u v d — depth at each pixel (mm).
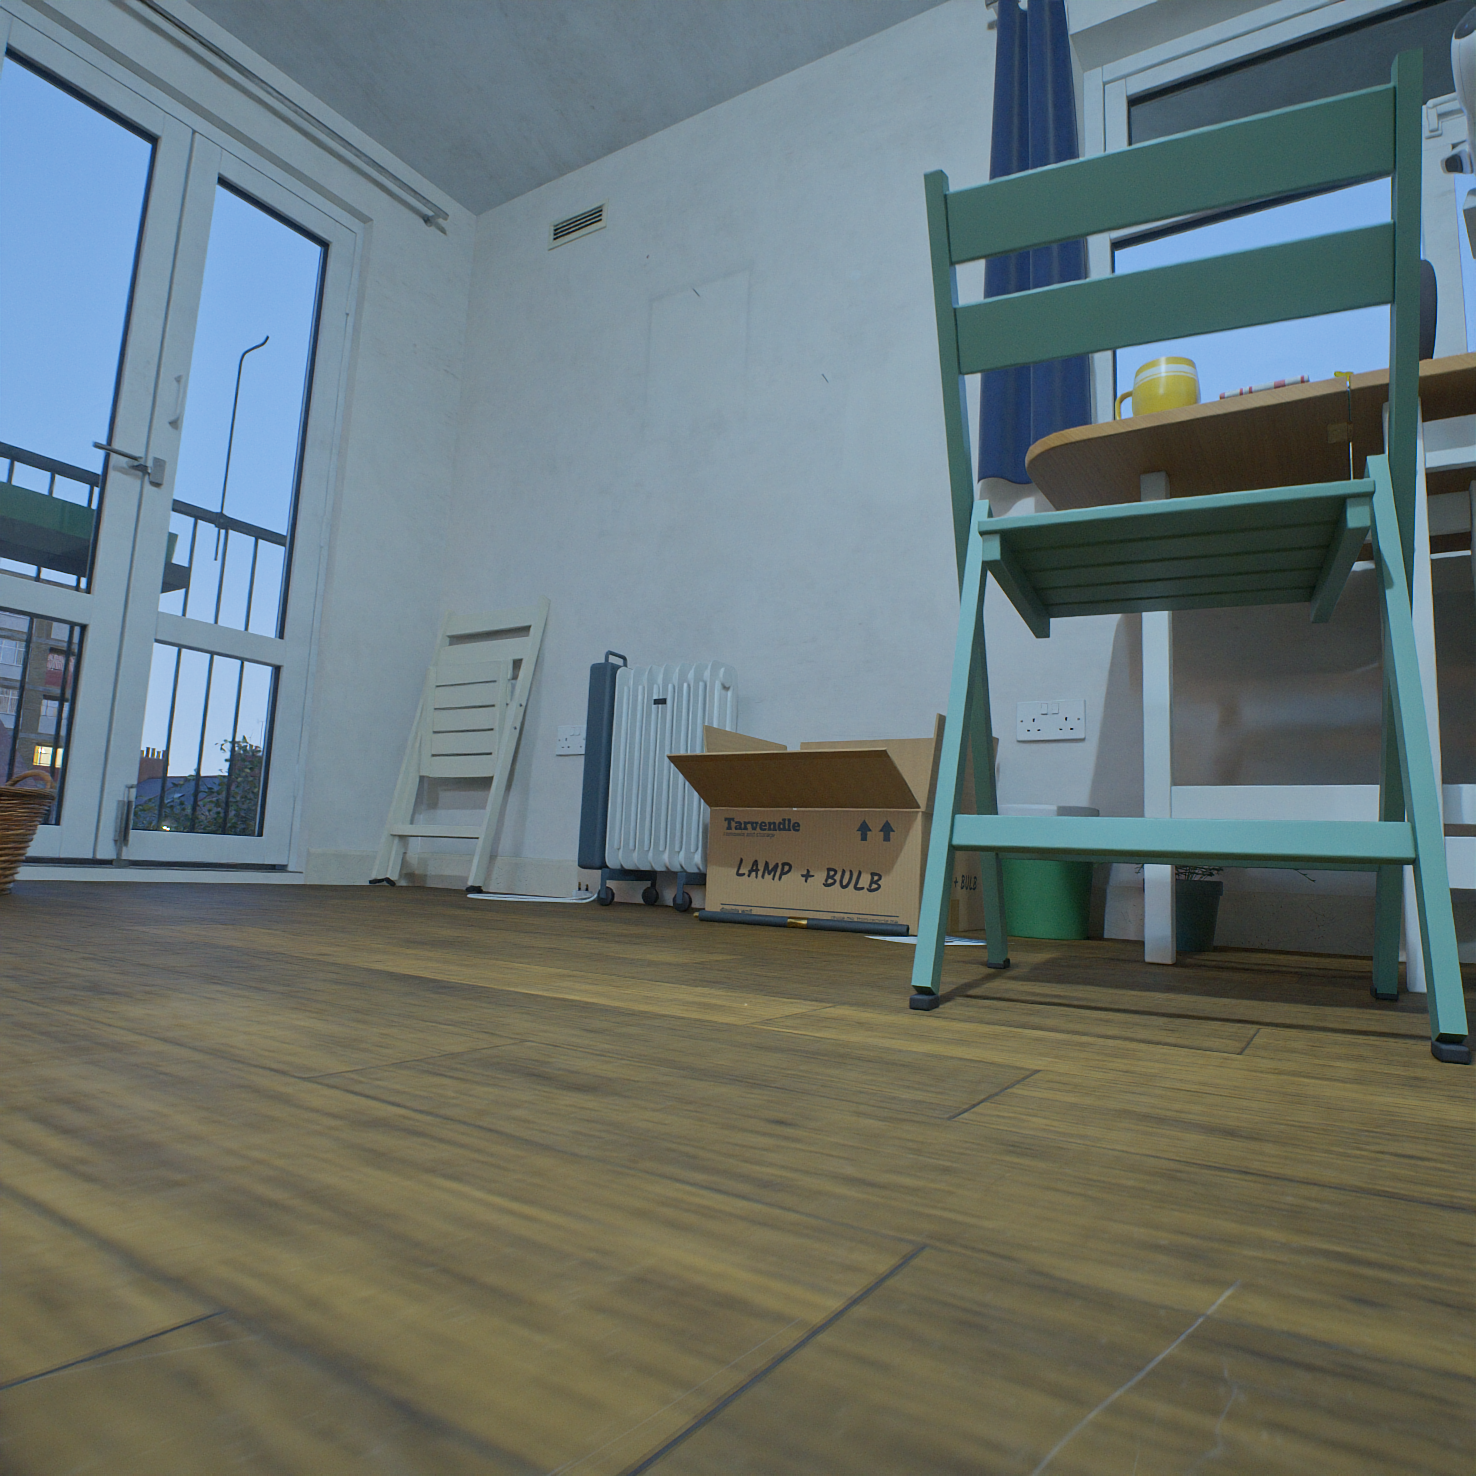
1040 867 1836
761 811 1974
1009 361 1001
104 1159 330
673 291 2854
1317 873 1785
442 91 2848
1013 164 2224
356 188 3000
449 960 1005
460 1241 278
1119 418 1406
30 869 2204
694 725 2345
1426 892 695
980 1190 345
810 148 2650
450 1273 256
